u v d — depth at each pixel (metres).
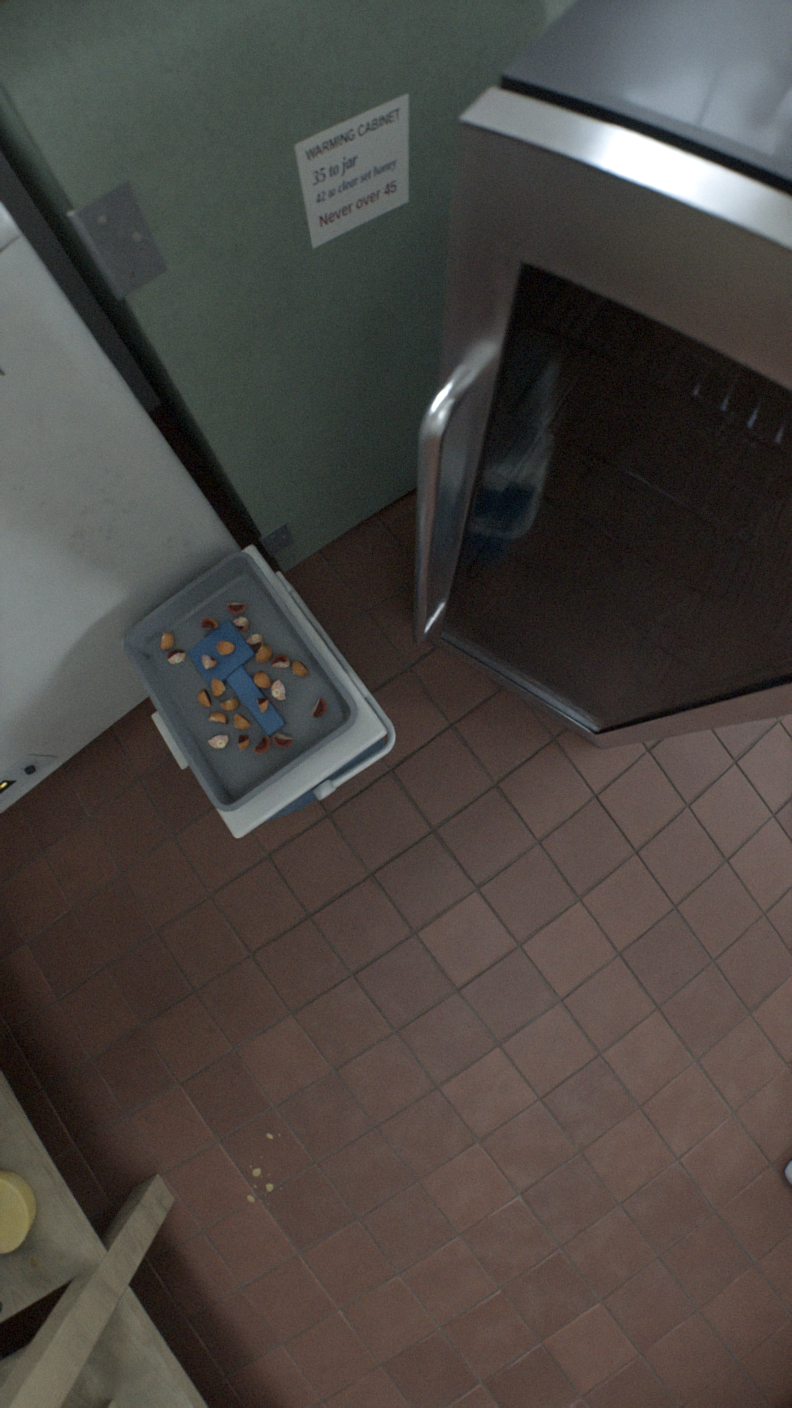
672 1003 0.844
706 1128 0.794
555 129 0.166
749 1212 0.758
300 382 0.567
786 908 0.862
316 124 0.325
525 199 0.186
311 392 0.593
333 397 0.625
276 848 0.941
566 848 0.911
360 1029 0.867
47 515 0.457
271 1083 0.853
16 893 0.941
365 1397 0.728
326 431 0.680
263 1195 0.814
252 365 0.502
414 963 0.887
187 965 0.902
